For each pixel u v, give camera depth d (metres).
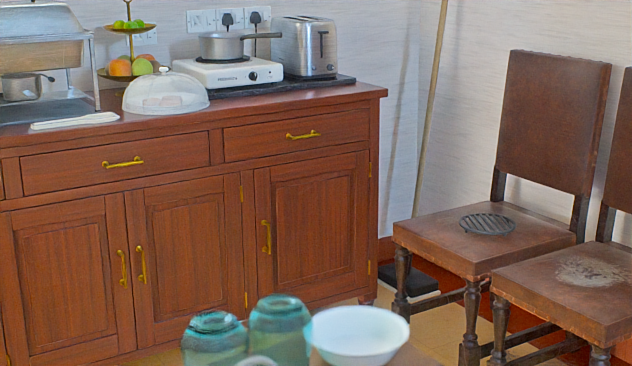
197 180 2.314
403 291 2.673
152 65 2.482
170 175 2.264
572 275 2.163
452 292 2.824
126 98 2.346
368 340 1.195
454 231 2.499
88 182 2.141
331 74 2.659
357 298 3.091
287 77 2.686
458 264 2.359
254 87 2.509
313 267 2.626
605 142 2.550
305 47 2.593
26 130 2.042
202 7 2.730
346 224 2.654
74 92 2.329
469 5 2.981
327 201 2.588
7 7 2.066
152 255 2.307
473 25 2.981
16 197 2.049
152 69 2.457
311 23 2.587
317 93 2.499
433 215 2.657
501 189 2.814
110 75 2.399
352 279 2.725
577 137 2.468
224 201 2.381
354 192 2.643
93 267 2.213
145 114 2.215
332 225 2.624
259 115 2.369
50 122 2.095
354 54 3.113
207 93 2.417
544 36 2.694
